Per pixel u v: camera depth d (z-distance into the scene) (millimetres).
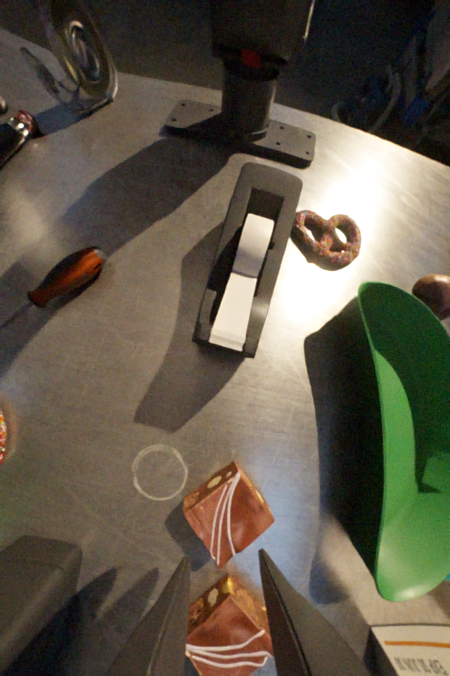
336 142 243
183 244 189
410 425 174
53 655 114
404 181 243
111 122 215
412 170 251
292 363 178
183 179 204
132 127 216
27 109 209
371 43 1915
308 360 179
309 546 150
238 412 166
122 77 235
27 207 183
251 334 122
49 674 116
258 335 124
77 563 125
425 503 150
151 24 1610
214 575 140
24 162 194
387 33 1974
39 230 180
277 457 162
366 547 127
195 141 218
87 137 207
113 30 1541
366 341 149
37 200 186
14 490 137
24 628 90
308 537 151
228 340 109
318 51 1792
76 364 161
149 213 193
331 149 238
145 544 140
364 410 161
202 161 212
